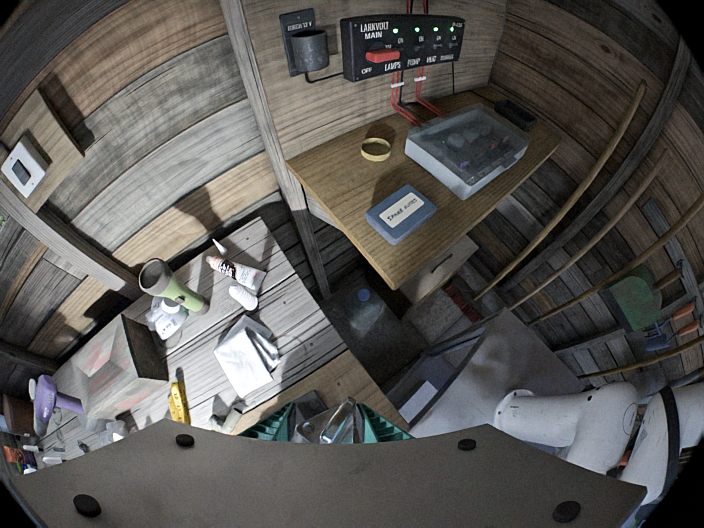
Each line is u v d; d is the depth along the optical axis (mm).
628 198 419
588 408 169
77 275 377
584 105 424
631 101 250
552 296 956
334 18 303
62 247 278
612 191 453
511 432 327
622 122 305
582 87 393
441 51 432
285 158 502
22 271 233
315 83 399
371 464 53
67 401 264
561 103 501
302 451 61
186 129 368
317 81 393
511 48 525
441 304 1310
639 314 401
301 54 298
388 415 374
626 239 480
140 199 401
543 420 248
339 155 506
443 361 1041
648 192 329
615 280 504
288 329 462
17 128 96
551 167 682
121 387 310
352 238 412
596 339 696
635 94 215
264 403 395
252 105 401
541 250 910
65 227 286
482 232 1239
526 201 881
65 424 310
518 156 464
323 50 298
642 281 374
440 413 406
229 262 517
